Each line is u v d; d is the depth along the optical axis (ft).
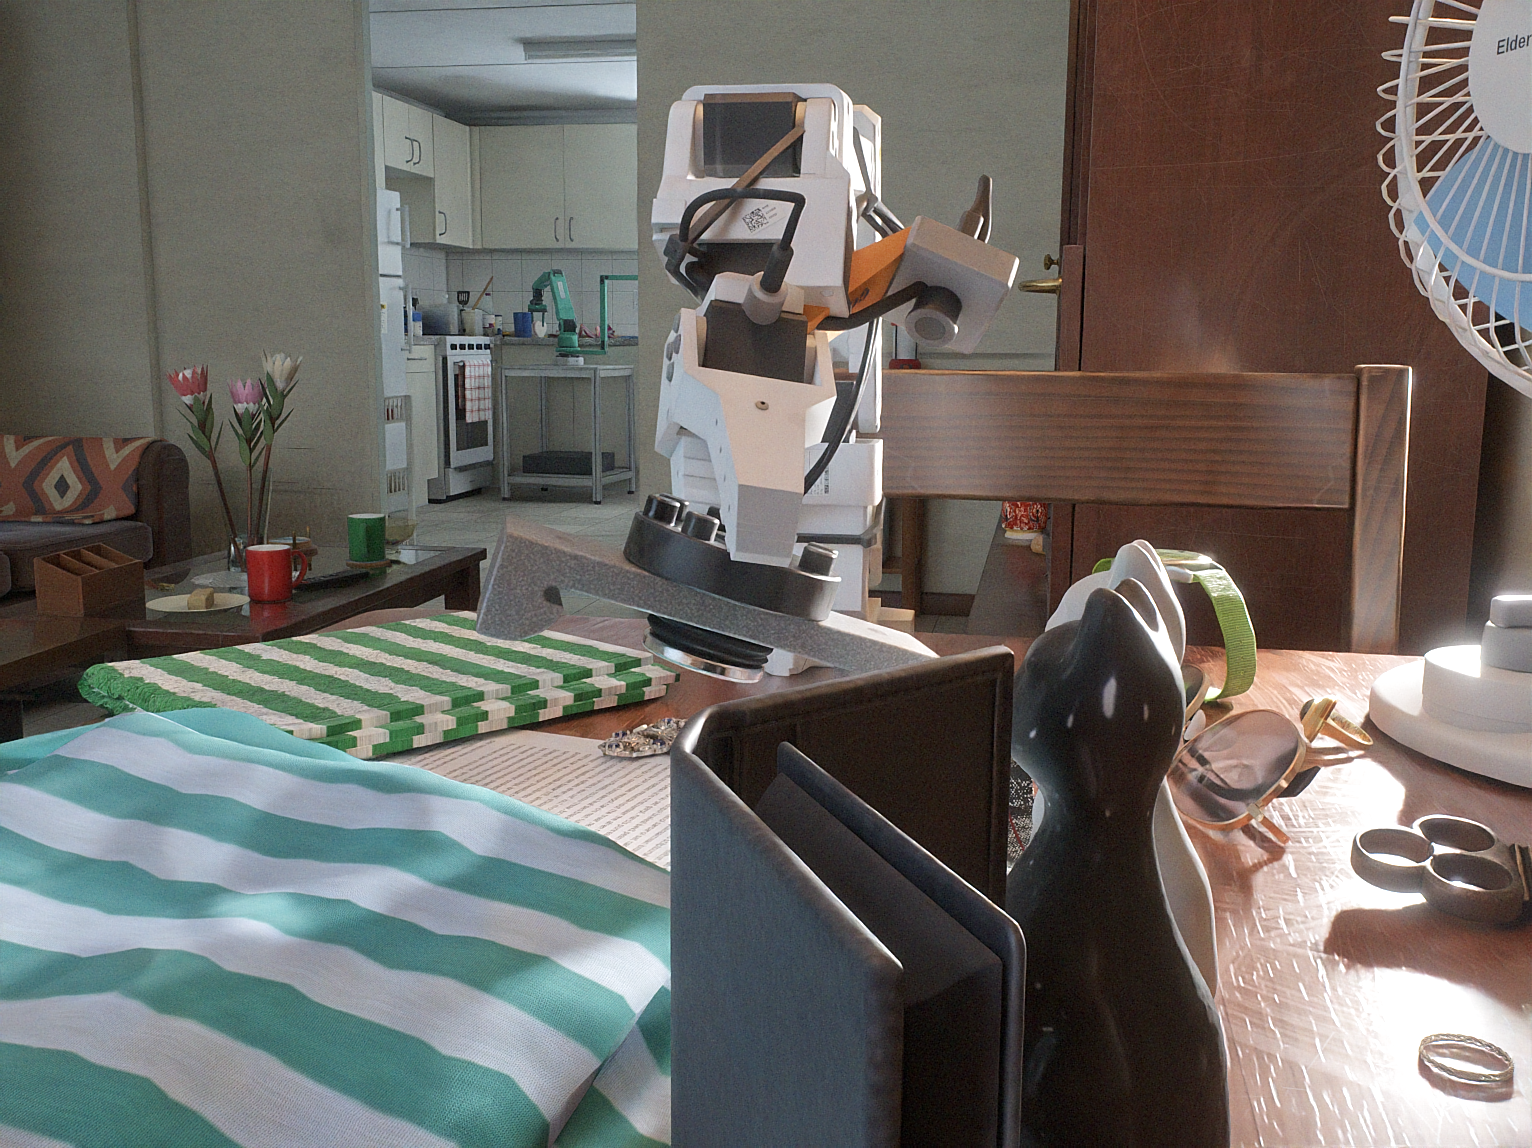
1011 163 14.756
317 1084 0.815
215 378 16.913
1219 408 2.736
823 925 0.429
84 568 8.196
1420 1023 1.094
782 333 1.311
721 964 0.534
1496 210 1.756
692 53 15.225
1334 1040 1.065
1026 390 2.812
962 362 15.167
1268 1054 1.043
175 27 16.330
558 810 1.560
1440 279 2.035
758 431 1.213
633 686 2.002
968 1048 0.431
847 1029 0.414
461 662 2.036
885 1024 0.399
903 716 0.749
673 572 1.203
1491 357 1.878
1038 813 1.092
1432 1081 1.008
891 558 15.329
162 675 1.935
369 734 1.709
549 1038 0.875
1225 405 2.734
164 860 1.085
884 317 1.545
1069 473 2.798
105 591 8.226
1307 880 1.380
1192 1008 0.845
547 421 27.705
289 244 16.467
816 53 14.972
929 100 14.820
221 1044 0.829
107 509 12.263
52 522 11.705
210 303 16.776
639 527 1.242
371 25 21.109
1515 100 1.697
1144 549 1.116
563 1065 0.859
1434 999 1.134
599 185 27.865
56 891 1.044
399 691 1.863
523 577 1.197
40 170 16.742
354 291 16.399
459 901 1.024
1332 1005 1.121
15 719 8.056
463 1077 0.829
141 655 7.847
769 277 1.267
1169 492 2.759
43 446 12.503
